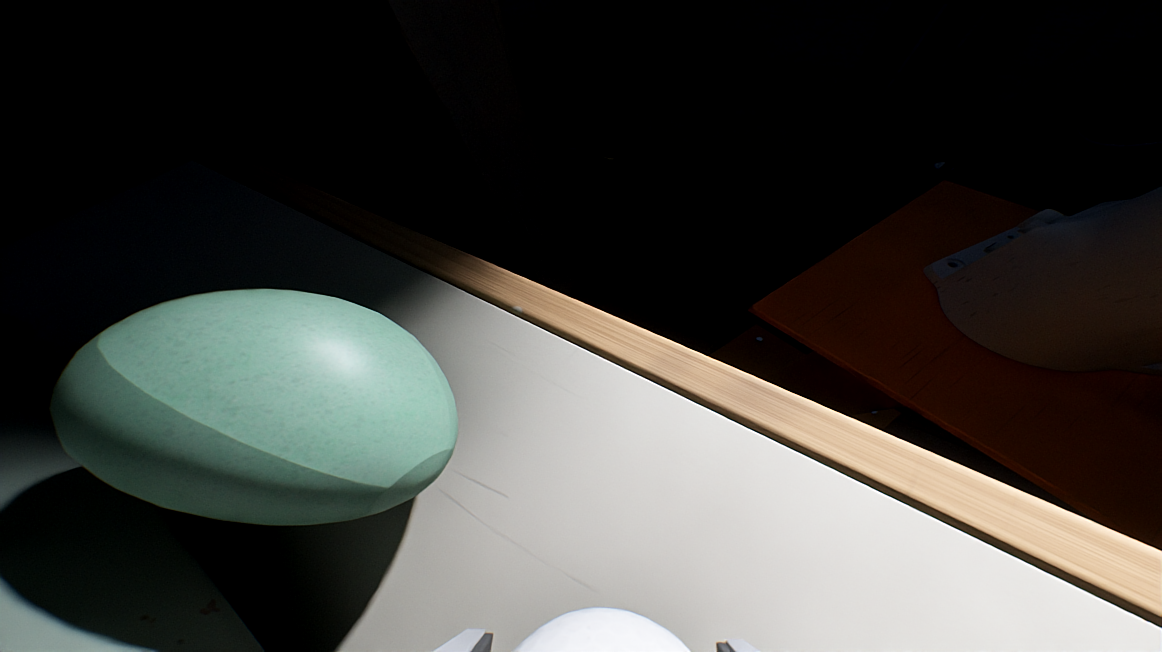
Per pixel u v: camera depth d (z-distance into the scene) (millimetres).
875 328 305
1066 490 229
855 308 317
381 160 733
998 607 70
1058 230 240
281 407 54
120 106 895
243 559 88
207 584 71
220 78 786
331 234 156
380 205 1055
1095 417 251
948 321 302
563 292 1104
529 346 114
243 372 54
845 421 92
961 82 1420
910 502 82
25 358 112
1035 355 267
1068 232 234
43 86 545
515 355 113
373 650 76
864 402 467
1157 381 260
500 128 556
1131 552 72
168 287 147
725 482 87
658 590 77
